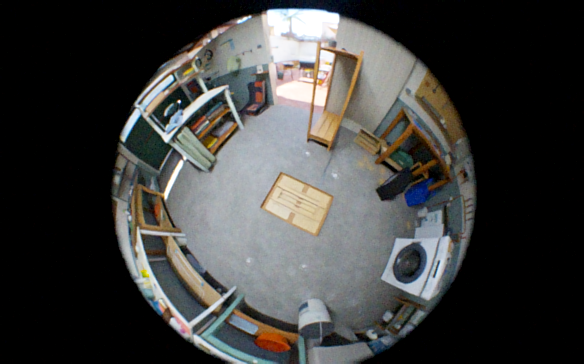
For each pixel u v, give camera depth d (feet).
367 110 3.232
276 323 2.034
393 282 1.729
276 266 2.982
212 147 4.028
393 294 1.989
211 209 3.572
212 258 2.945
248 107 5.038
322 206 3.376
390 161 3.537
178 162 4.561
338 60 1.671
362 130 4.274
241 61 2.412
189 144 2.370
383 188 3.291
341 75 2.316
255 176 3.970
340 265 2.929
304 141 4.476
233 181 3.928
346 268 2.874
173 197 3.745
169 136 1.463
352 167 4.062
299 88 6.786
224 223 3.414
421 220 3.095
